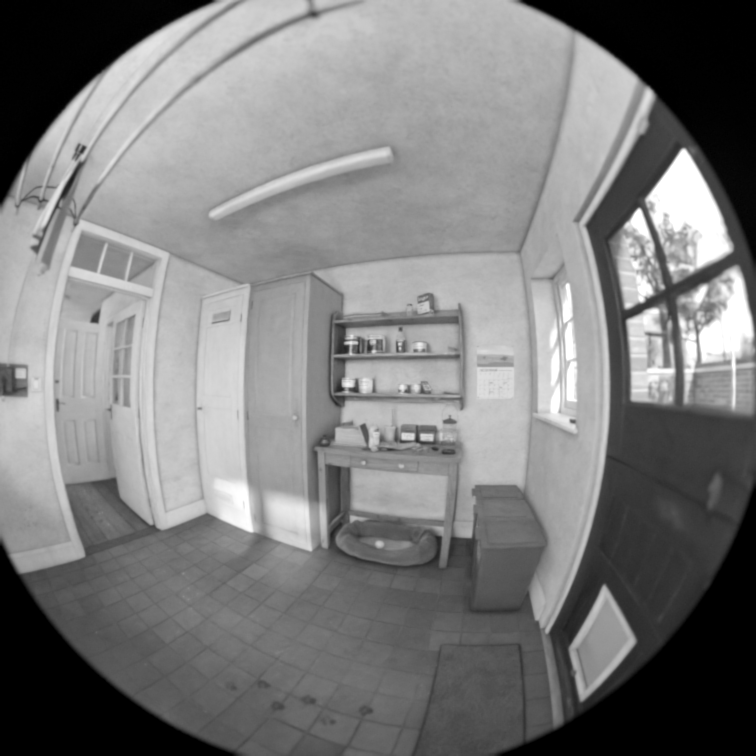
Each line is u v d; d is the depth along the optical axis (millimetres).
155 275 1739
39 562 468
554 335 1670
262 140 887
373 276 2335
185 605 926
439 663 723
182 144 766
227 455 2066
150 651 489
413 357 2112
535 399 1766
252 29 287
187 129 685
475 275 2045
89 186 718
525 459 1856
